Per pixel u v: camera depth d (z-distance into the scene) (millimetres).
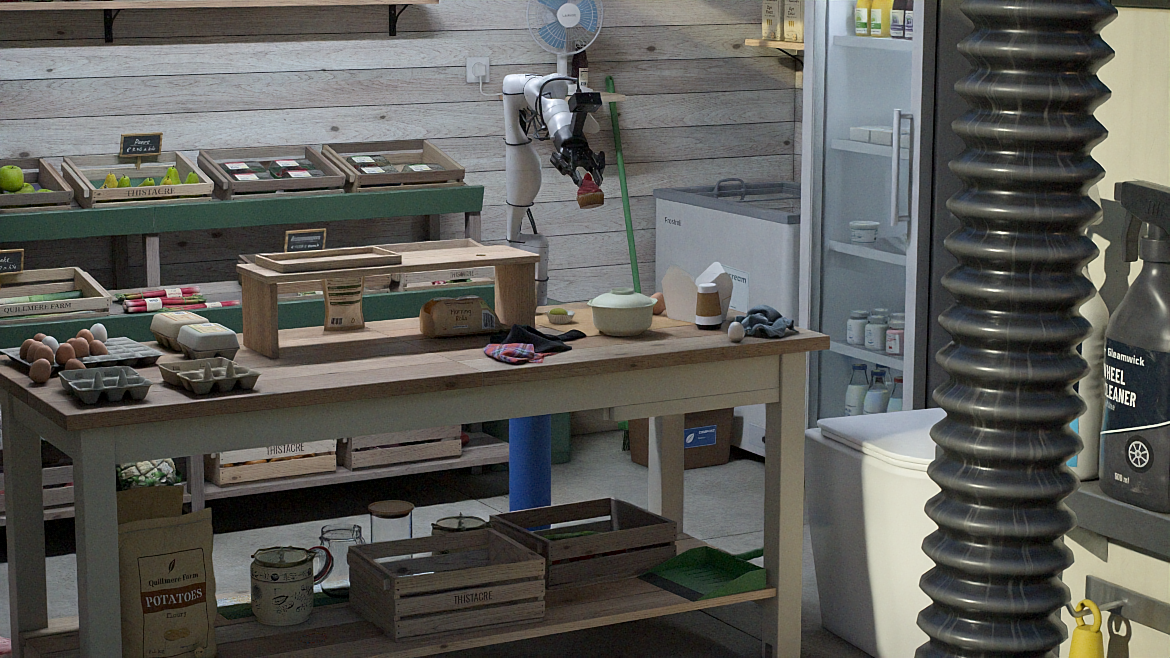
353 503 7039
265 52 7216
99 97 6975
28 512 5095
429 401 4940
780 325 5369
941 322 724
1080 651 2055
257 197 6883
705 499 7097
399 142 7384
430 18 7479
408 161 7428
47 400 4630
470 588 5440
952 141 6617
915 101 6562
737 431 7615
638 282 7780
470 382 4926
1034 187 701
